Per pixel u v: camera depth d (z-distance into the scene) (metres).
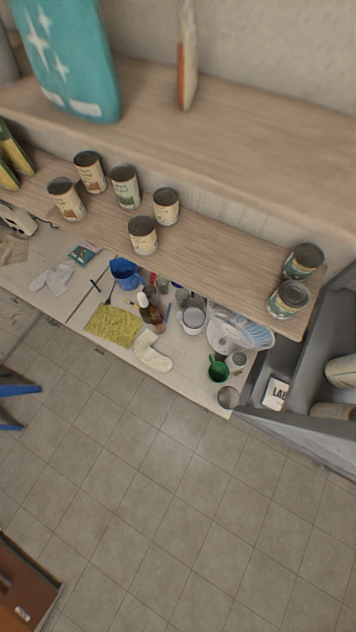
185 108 0.348
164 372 0.954
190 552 1.389
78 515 1.468
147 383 1.766
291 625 1.252
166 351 0.991
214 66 0.382
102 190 0.733
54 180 0.631
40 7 0.236
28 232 1.190
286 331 0.560
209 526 1.436
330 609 1.272
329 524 1.423
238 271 0.624
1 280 1.137
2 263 1.169
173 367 0.966
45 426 1.666
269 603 1.291
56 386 1.769
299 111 0.348
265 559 1.368
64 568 1.368
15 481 1.541
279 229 0.607
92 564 1.374
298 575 1.335
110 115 0.330
